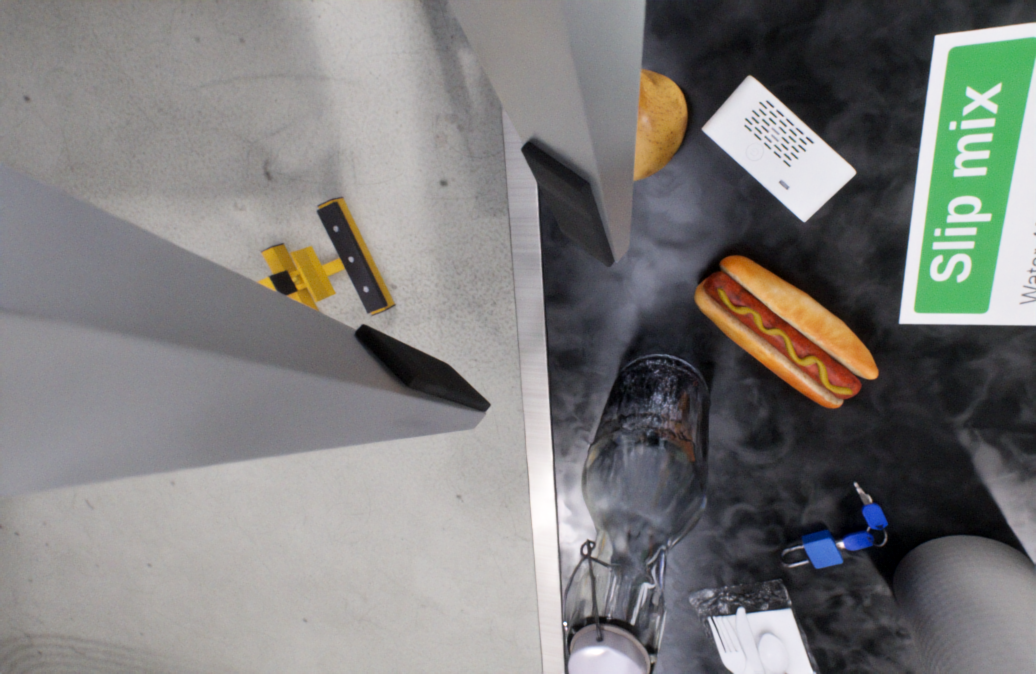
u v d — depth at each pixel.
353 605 1.975
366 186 1.431
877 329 0.443
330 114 1.392
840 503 0.499
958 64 0.375
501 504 1.657
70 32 1.505
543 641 0.648
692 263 0.464
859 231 0.424
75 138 1.615
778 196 0.365
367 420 0.068
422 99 1.320
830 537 0.501
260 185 1.511
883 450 0.474
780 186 0.363
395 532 1.806
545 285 0.503
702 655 0.595
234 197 1.545
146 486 2.048
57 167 1.666
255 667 2.242
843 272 0.436
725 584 0.558
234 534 2.013
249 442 0.052
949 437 0.456
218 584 2.130
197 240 1.626
